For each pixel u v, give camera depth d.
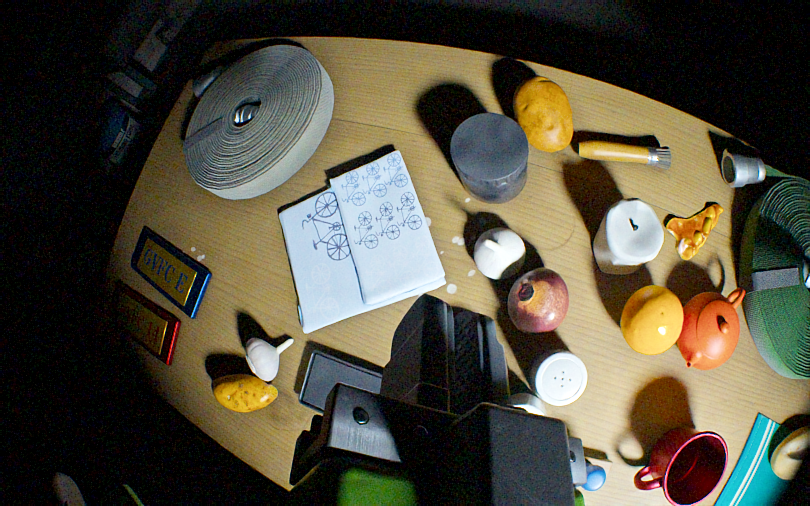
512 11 1.469
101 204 1.644
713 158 0.424
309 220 0.552
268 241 0.576
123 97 1.739
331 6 1.755
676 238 0.424
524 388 0.444
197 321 0.586
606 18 1.347
